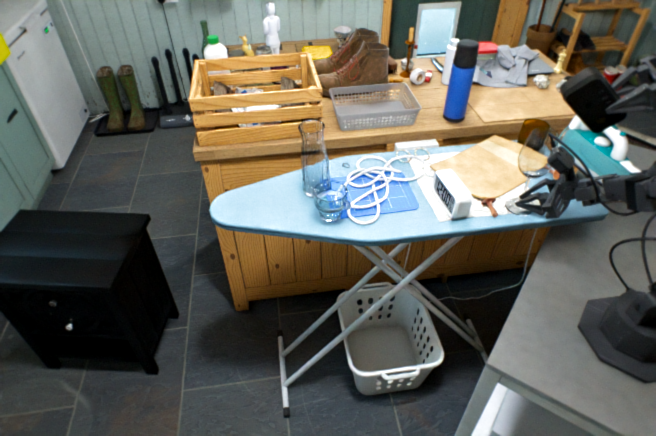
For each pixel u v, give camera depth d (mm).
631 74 881
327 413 1693
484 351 1854
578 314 1016
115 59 3187
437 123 1555
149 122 3327
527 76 1823
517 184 1255
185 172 2860
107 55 3161
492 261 2080
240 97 1370
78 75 3223
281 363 1825
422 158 1363
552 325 995
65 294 1481
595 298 1049
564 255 1152
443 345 1903
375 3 3188
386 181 1252
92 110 3411
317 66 1789
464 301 2073
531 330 986
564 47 3422
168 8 3016
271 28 2884
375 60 1652
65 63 3033
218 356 1878
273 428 1654
